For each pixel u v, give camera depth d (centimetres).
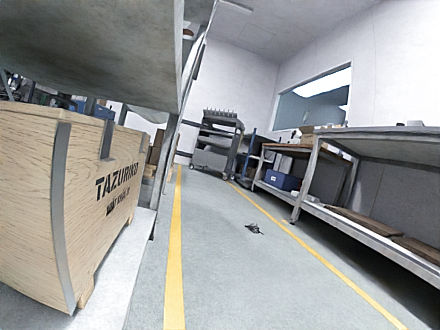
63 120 10.4
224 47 305.3
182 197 127.8
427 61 55.0
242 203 156.3
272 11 182.5
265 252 73.8
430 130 36.5
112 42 14.1
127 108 107.0
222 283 47.8
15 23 6.8
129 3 8.2
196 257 58.9
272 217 133.6
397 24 71.5
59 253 12.1
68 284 13.4
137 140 36.1
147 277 42.0
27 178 9.9
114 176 26.5
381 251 53.1
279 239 92.1
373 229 69.4
